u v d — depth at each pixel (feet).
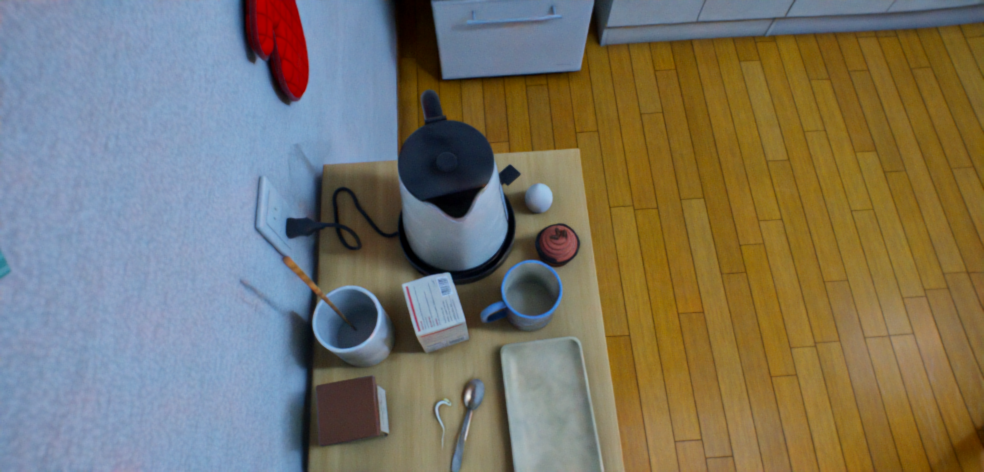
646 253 5.997
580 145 6.474
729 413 5.415
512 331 2.792
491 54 6.298
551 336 2.781
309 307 2.881
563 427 2.612
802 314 5.744
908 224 6.077
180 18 1.778
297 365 2.655
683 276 5.902
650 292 5.845
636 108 6.638
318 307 2.457
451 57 6.302
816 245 6.005
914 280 5.854
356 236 2.659
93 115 1.340
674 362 5.590
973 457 5.247
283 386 2.464
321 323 2.515
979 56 6.840
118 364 1.377
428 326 2.437
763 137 6.477
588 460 2.553
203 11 1.938
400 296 2.864
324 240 2.978
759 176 6.302
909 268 5.901
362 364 2.658
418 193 2.269
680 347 5.642
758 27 6.852
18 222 1.102
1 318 1.052
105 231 1.361
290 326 2.593
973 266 5.899
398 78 6.638
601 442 2.606
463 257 2.663
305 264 2.860
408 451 2.603
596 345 2.763
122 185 1.439
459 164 2.296
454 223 2.364
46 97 1.194
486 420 2.646
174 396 1.616
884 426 5.348
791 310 5.760
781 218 6.121
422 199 2.271
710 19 6.564
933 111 6.578
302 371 2.719
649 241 6.045
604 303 5.809
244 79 2.257
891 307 5.756
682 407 5.439
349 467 2.583
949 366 5.538
